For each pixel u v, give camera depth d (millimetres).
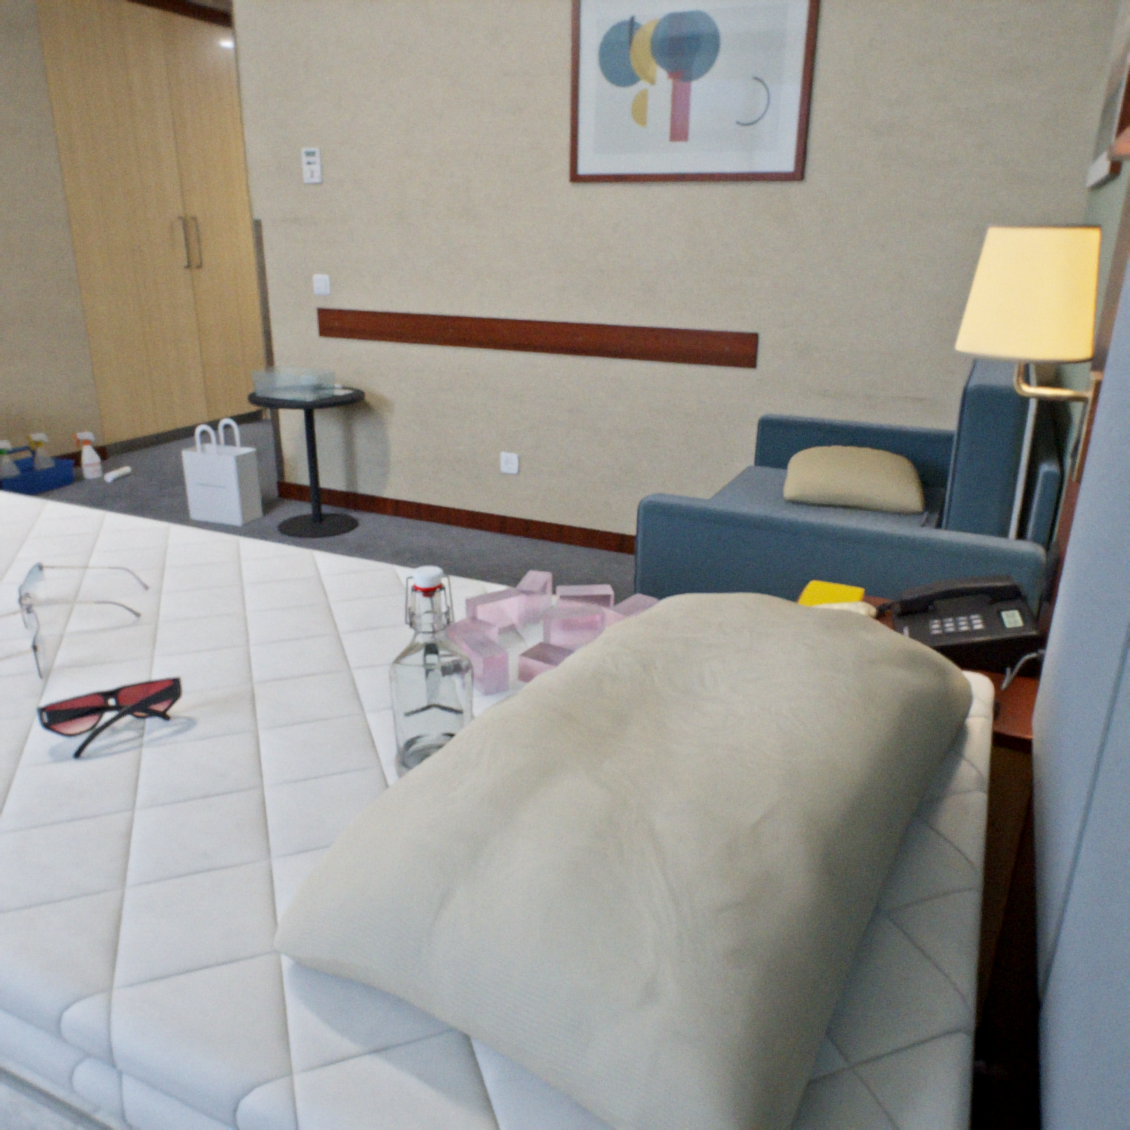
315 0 3423
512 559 3488
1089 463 998
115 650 1202
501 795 673
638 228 3172
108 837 836
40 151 4298
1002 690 1338
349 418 3939
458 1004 589
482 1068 611
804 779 700
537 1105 586
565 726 777
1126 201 1317
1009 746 1228
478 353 3581
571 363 3429
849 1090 599
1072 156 2595
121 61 4607
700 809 651
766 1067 529
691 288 3158
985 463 1871
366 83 3437
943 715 891
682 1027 531
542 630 1280
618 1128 548
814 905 608
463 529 3828
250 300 5636
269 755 969
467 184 3389
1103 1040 489
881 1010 661
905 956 711
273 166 3718
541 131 3213
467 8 3192
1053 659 1024
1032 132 2617
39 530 1667
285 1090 595
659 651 921
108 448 4931
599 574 3349
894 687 862
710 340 3168
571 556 3529
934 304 2856
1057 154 2608
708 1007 538
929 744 844
